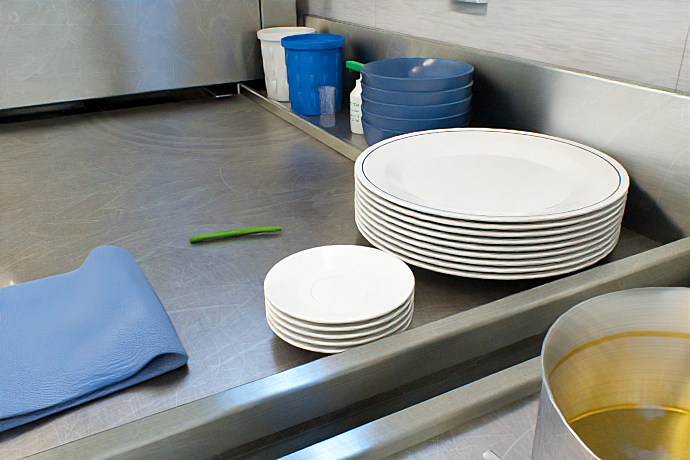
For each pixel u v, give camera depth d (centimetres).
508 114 77.8
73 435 39.1
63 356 45.4
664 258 52.9
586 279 49.7
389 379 42.1
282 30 124.0
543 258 52.1
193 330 49.5
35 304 52.0
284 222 68.3
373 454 36.3
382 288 48.5
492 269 51.7
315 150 91.8
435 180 62.6
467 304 52.2
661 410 38.6
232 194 76.3
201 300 53.6
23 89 109.3
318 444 36.4
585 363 36.1
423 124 75.5
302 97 109.2
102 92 115.7
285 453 40.1
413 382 43.4
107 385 42.5
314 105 109.2
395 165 65.2
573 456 25.8
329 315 44.4
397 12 101.1
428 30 94.5
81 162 88.9
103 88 115.5
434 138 71.6
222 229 67.0
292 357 46.0
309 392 39.0
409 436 37.3
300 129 101.8
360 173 60.2
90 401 42.0
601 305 34.5
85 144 97.0
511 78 75.9
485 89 80.7
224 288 55.4
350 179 80.3
